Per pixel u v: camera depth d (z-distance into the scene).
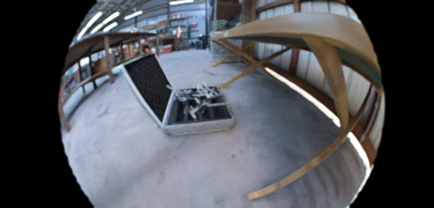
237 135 0.491
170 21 5.534
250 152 0.411
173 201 0.236
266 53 1.517
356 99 0.348
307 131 0.484
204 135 0.489
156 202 0.219
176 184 0.290
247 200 0.251
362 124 0.281
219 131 0.512
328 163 0.296
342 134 0.203
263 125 0.544
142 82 0.405
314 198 0.194
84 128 0.388
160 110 0.500
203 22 5.879
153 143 0.427
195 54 3.117
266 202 0.237
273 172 0.327
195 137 0.477
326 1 0.275
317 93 0.717
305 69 0.854
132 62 0.353
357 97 0.337
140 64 0.423
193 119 0.567
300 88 0.925
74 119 0.415
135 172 0.292
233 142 0.457
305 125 0.527
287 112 0.638
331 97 0.597
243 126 0.541
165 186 0.276
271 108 0.676
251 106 0.694
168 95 0.652
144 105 0.375
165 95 0.609
